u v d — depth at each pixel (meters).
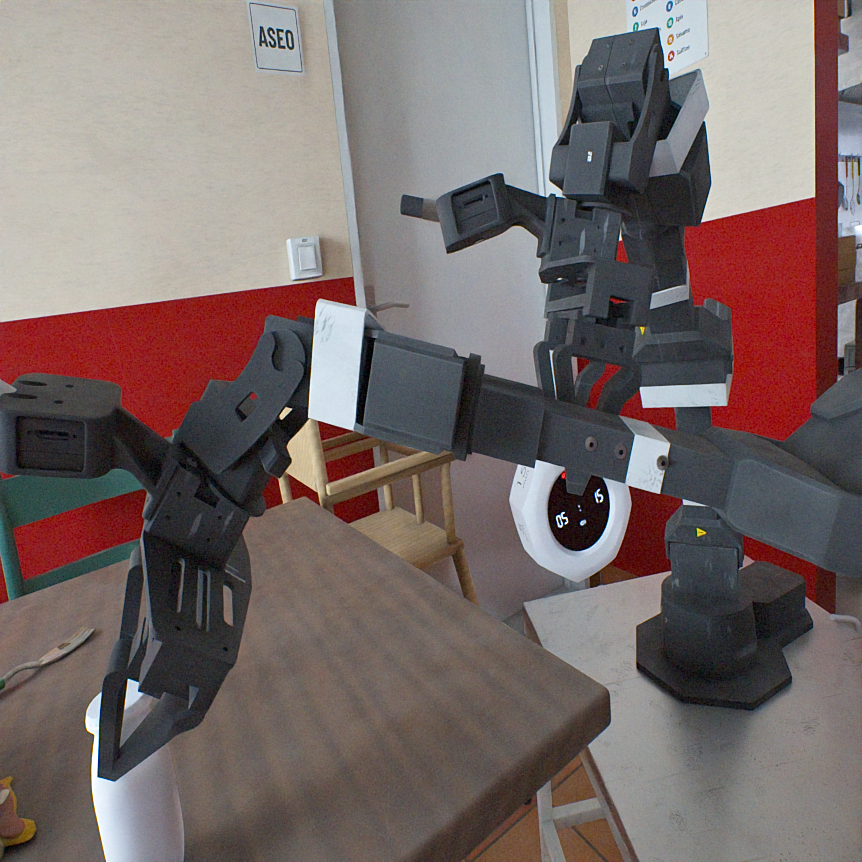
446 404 0.244
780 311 1.486
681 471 0.257
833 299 1.471
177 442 0.290
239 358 1.379
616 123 0.348
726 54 1.504
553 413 0.262
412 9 1.715
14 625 0.705
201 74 1.288
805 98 1.358
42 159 1.127
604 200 0.329
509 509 2.077
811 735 0.626
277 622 0.609
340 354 0.257
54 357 1.160
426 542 1.282
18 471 0.238
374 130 1.667
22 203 1.113
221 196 1.330
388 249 1.720
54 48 1.126
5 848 0.372
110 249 1.206
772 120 1.430
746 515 0.246
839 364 5.404
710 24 1.529
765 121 1.445
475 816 0.351
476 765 0.380
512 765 0.375
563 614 0.939
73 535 1.199
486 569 2.030
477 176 1.898
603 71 0.335
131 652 0.265
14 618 0.726
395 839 0.336
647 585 0.982
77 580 0.819
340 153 1.497
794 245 1.431
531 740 0.393
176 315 1.290
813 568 1.512
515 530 2.102
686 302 0.480
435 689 0.462
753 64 1.449
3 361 1.111
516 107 1.979
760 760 0.607
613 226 0.341
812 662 0.735
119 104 1.198
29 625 0.698
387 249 1.718
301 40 1.417
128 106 1.208
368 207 1.672
